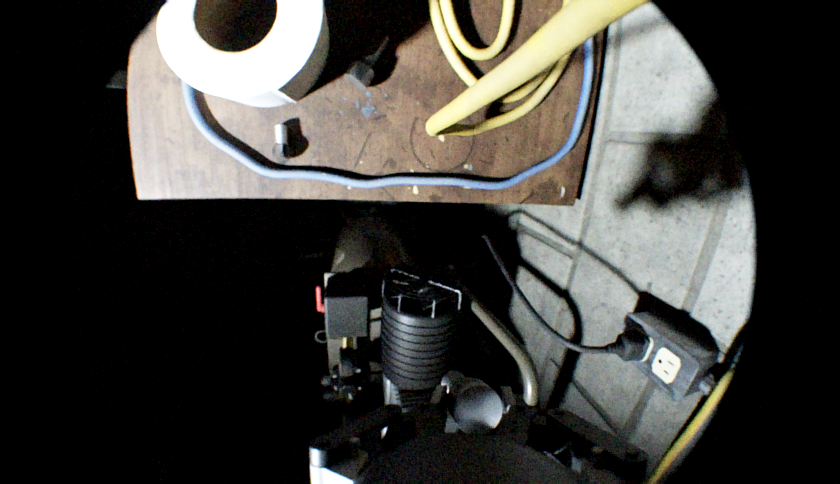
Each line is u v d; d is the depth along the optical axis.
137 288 1.242
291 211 1.264
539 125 0.417
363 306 0.540
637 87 0.366
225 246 1.260
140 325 1.164
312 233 1.310
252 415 1.604
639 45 0.351
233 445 1.663
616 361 0.411
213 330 1.383
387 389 0.591
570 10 0.081
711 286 0.281
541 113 0.412
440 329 0.506
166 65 0.306
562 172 0.450
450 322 0.514
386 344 0.549
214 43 0.261
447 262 1.191
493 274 0.807
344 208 1.301
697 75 0.274
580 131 0.432
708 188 0.283
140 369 1.042
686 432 0.255
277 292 1.378
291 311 1.424
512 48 0.374
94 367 0.925
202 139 0.345
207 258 1.262
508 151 0.423
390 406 0.158
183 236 1.210
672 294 0.330
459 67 0.360
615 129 0.413
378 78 0.360
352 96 0.362
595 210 0.457
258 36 0.318
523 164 0.434
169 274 1.252
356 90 0.360
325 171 0.381
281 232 1.286
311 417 1.681
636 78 0.365
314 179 0.382
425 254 1.450
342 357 0.529
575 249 0.507
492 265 0.812
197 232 1.216
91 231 1.112
